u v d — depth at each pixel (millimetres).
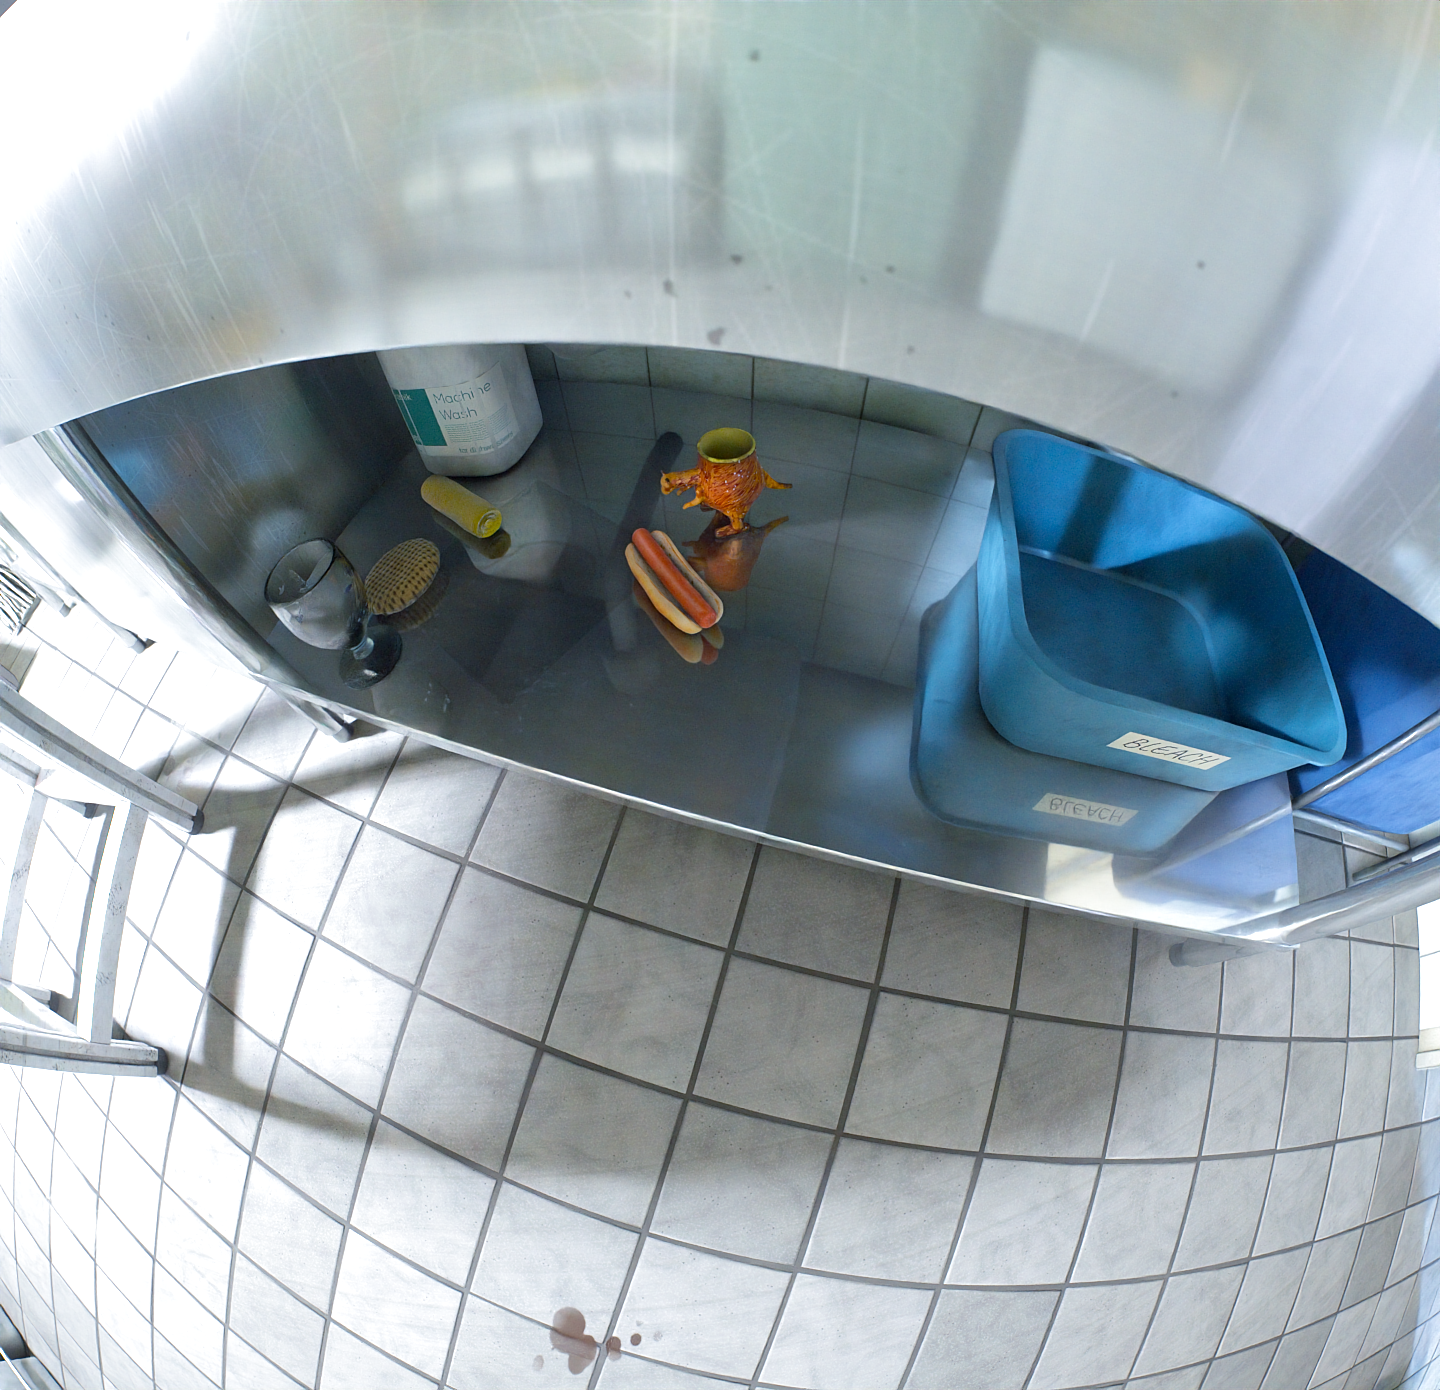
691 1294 395
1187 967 536
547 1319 370
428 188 70
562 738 465
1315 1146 396
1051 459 478
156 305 89
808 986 547
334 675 494
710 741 465
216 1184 382
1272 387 63
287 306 96
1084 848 423
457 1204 426
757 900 587
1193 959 498
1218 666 500
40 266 59
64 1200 278
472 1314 363
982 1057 508
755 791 446
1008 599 367
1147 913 395
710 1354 360
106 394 124
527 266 86
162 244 71
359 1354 309
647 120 59
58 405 129
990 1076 498
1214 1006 510
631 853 609
